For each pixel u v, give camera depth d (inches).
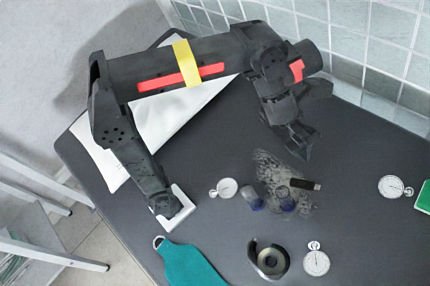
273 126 21.64
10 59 40.84
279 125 21.50
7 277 43.38
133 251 28.72
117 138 16.74
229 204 27.83
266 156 29.06
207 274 24.98
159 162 32.97
